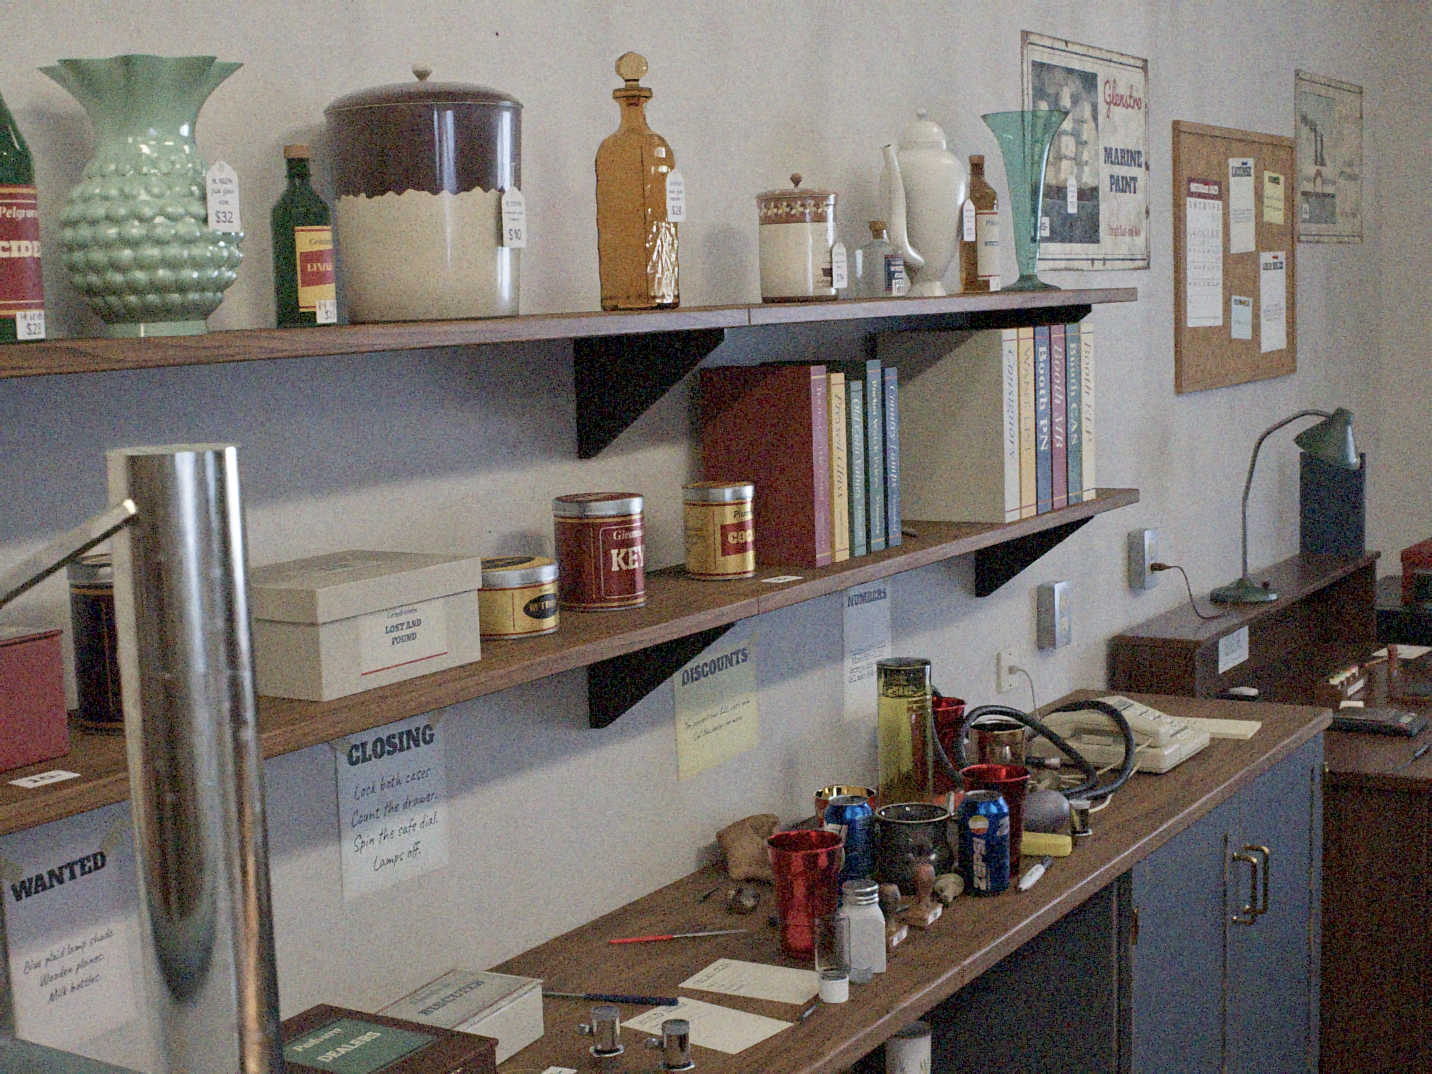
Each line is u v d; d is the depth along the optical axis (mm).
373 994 2138
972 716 2998
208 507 316
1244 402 4494
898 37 3050
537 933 2376
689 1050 1940
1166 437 4082
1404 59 5347
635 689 2403
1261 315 4541
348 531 2081
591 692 2439
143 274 1633
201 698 317
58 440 1765
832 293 2573
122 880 1843
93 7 1777
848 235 2942
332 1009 1851
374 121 1895
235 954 324
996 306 2808
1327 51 4954
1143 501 3986
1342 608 4861
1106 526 3826
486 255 1935
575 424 2402
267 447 1979
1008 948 2355
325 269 1834
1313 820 3454
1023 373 2929
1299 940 3434
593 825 2463
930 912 2381
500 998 2014
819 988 2147
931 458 2947
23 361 1438
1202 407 4259
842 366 2621
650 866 2571
